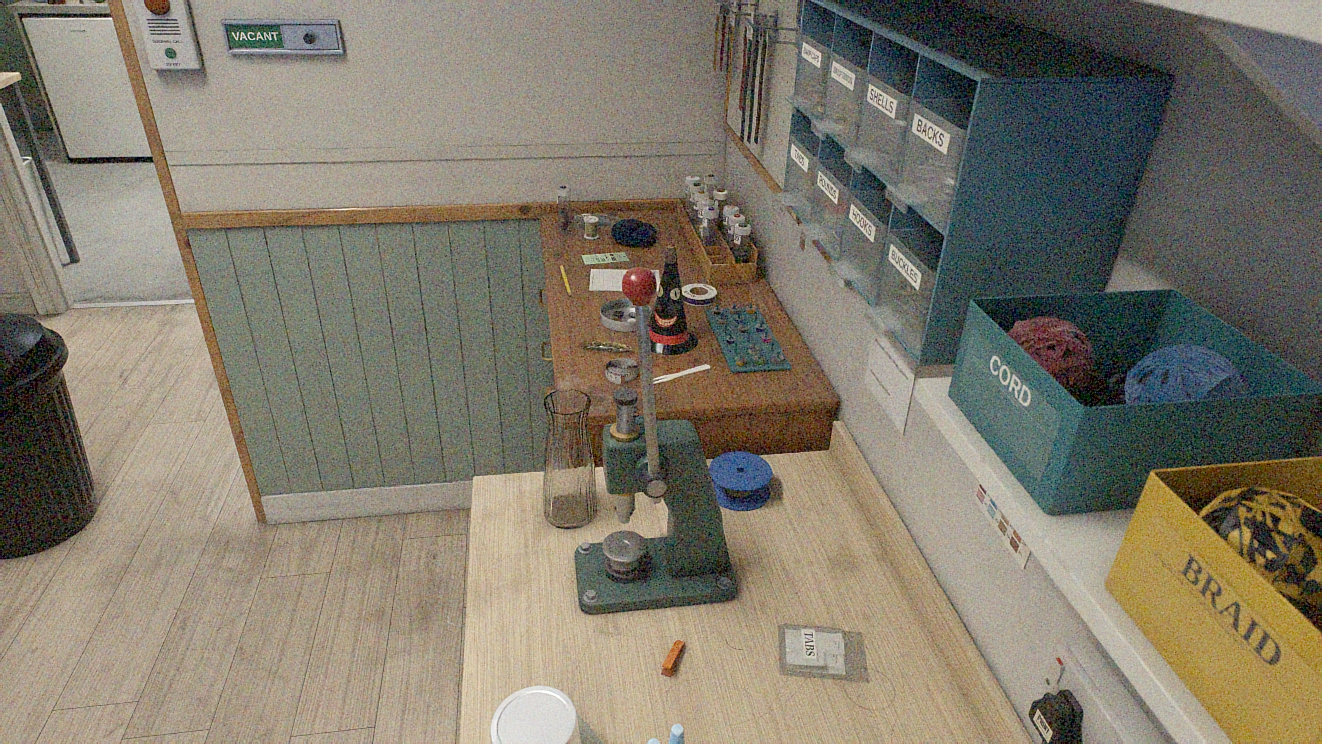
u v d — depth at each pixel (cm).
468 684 102.7
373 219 208.6
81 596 226.0
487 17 190.2
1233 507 43.4
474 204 211.0
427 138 201.9
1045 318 61.9
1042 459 55.4
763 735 97.8
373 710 198.4
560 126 205.2
